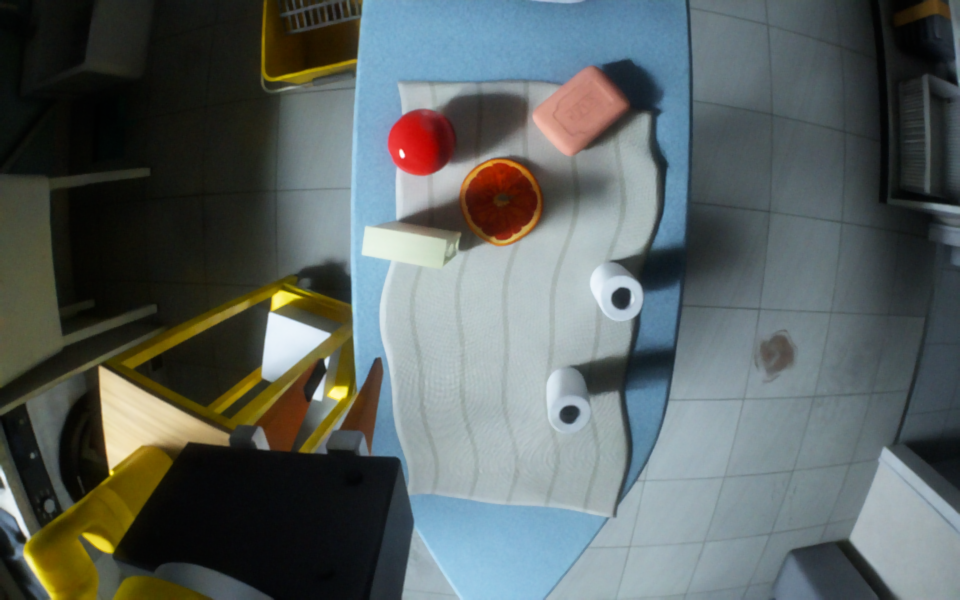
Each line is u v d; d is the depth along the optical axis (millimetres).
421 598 1750
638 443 582
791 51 1222
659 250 530
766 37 1220
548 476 597
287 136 1382
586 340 555
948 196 1156
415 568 1710
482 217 526
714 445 1523
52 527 398
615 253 533
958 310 1352
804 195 1324
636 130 501
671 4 465
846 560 1456
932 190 1157
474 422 586
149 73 1345
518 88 498
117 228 1483
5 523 744
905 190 1148
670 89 489
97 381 1180
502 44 490
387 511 147
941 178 1143
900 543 1250
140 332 1438
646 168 506
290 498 149
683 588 1677
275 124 1375
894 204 1167
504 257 541
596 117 475
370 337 571
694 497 1573
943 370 1410
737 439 1515
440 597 1741
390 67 502
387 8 486
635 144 503
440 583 1721
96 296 1554
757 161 1315
